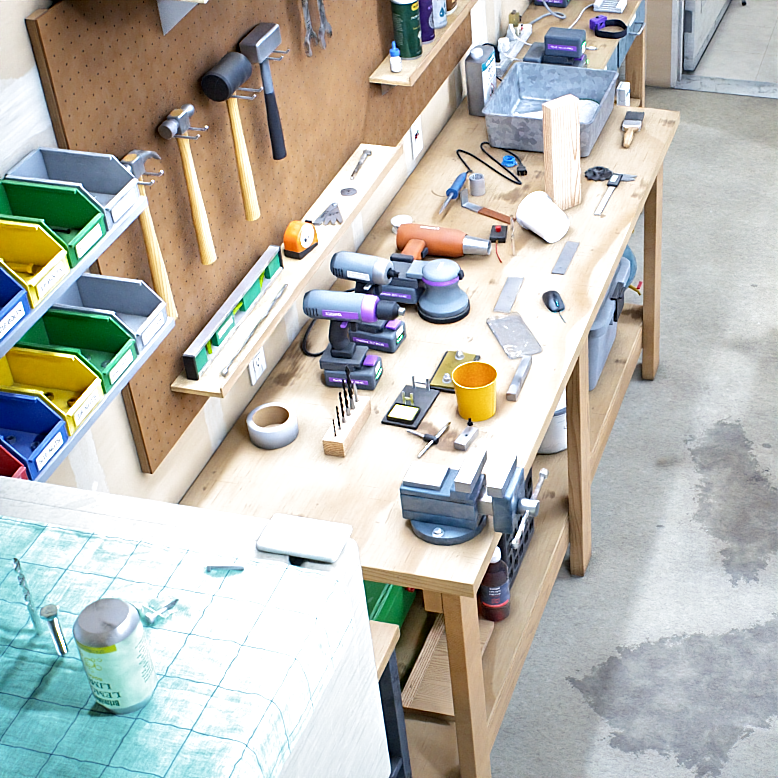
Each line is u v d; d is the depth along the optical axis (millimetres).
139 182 2477
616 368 4396
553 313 3437
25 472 2087
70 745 1528
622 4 4837
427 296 3399
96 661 1502
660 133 4152
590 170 3973
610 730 3591
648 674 3734
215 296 2905
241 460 3018
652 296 4529
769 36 6840
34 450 2106
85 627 1494
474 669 2985
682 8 6255
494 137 4055
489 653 3491
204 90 2706
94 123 2398
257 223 3045
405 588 3507
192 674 1604
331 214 3267
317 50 3221
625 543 4120
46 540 1777
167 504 1829
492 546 2829
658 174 4289
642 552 4090
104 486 2631
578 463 3770
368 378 3180
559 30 4386
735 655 3783
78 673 1607
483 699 3093
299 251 3113
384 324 3295
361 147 3527
